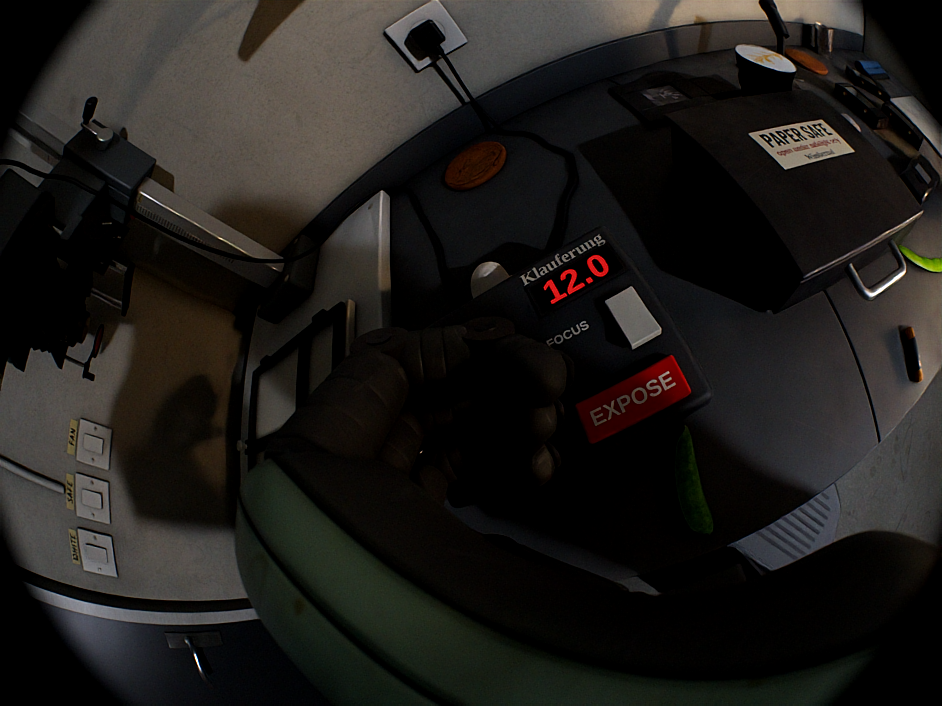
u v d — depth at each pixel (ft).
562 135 1.075
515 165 1.143
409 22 0.767
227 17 0.415
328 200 1.558
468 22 0.827
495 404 0.311
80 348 0.729
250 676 0.770
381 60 0.925
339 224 1.462
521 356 0.246
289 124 1.061
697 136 0.544
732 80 0.699
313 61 0.821
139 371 1.195
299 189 1.424
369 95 1.073
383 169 1.434
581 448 0.496
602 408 0.484
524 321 0.639
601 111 1.018
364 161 1.403
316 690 1.086
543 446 0.321
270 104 0.923
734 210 0.525
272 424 1.220
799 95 0.344
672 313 0.672
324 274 1.483
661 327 0.489
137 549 0.668
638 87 0.936
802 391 0.423
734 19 0.538
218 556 1.202
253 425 1.307
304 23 0.633
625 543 0.548
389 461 0.260
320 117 1.094
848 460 0.279
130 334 1.173
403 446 0.284
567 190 0.965
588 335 0.558
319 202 1.550
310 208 1.565
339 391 0.207
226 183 1.183
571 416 0.525
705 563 1.467
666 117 0.612
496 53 0.989
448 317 0.749
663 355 0.473
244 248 1.238
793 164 0.373
